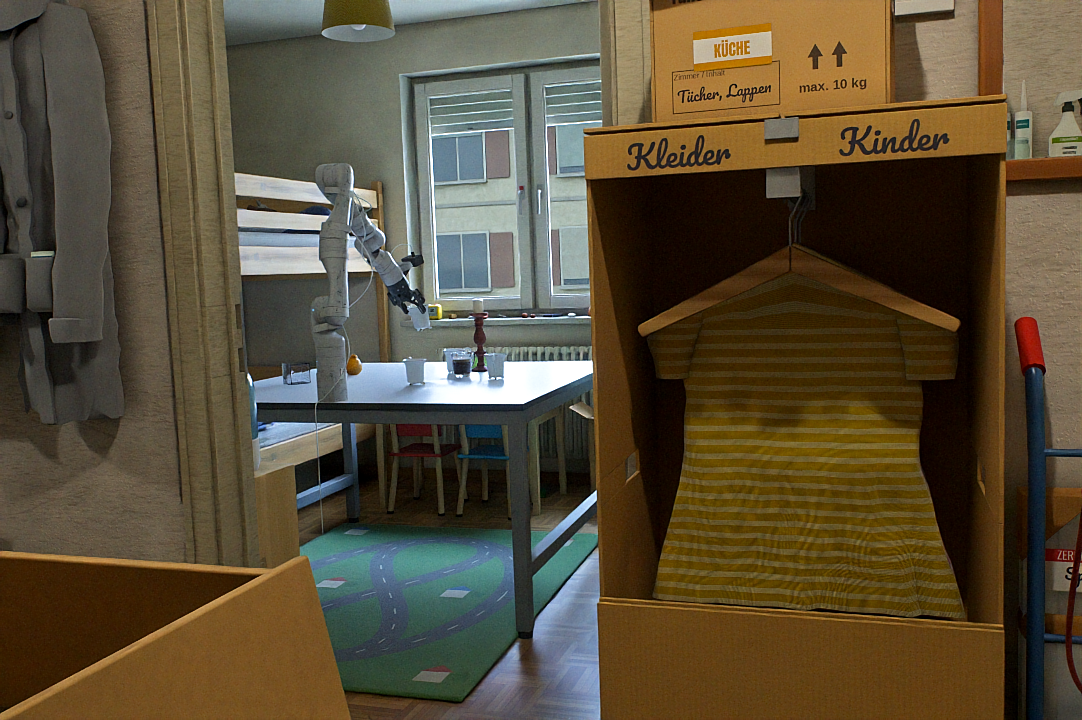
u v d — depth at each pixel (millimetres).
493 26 4985
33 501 2099
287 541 2401
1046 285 1465
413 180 5321
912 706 1181
